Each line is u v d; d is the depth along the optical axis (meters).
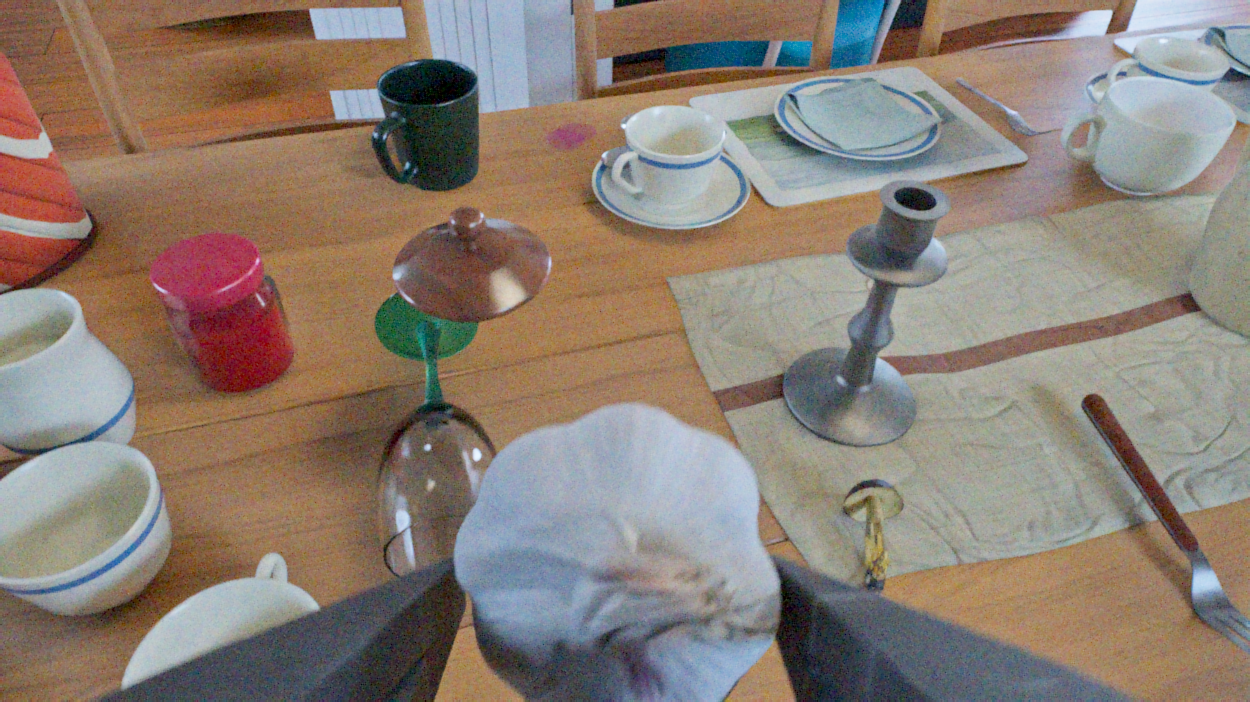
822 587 0.119
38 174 0.624
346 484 0.524
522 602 0.112
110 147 2.181
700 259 0.699
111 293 0.646
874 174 0.793
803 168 0.797
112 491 0.479
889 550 0.499
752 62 1.954
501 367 0.601
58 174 0.648
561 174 0.786
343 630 0.101
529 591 0.112
